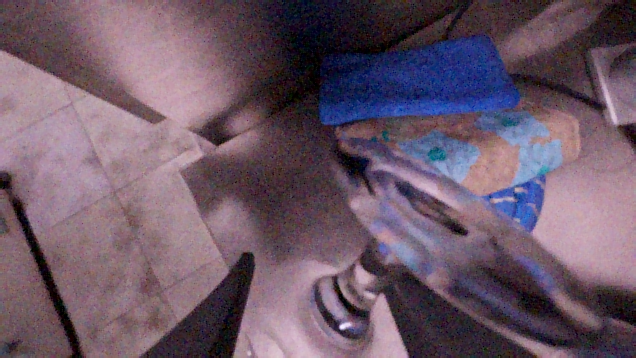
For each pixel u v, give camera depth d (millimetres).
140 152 1146
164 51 151
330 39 242
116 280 1063
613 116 268
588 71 286
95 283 1062
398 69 231
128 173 1132
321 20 207
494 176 181
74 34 116
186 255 1077
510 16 297
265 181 269
